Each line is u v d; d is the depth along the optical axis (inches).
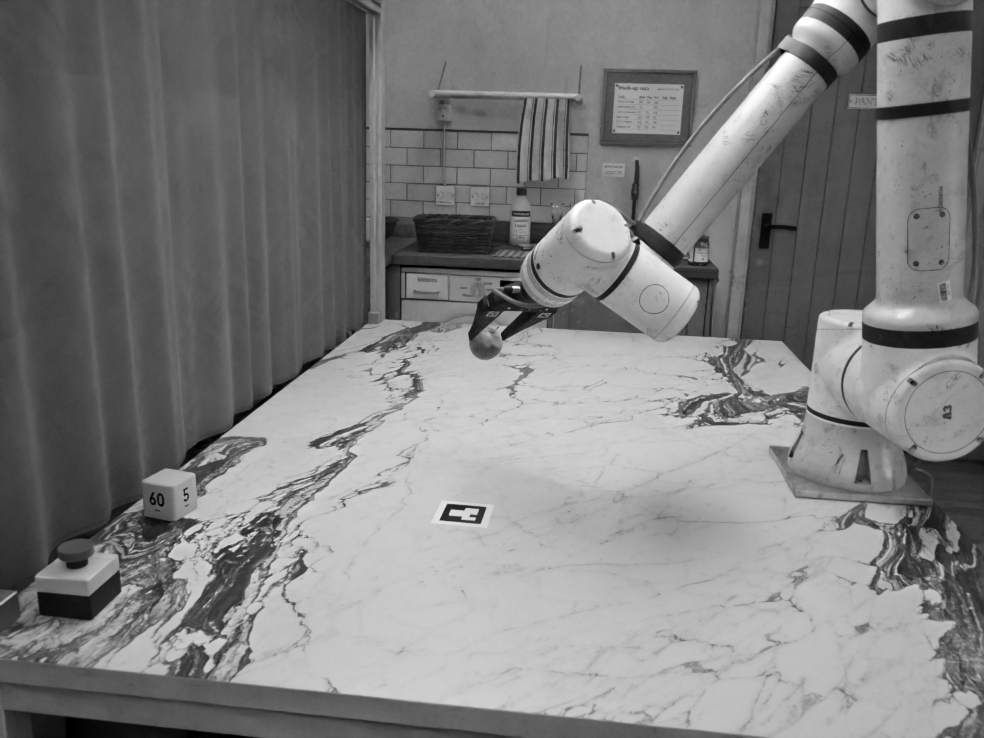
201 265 61.42
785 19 140.56
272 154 73.72
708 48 142.94
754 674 37.53
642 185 149.75
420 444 64.59
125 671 36.41
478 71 148.11
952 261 47.05
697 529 51.66
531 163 142.40
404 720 35.34
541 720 34.56
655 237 52.18
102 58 47.00
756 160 51.39
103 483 49.48
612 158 149.19
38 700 37.80
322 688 35.64
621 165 149.22
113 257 49.20
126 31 49.69
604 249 46.19
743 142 50.88
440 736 35.79
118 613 40.69
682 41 143.13
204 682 36.04
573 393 79.13
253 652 37.96
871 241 147.81
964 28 44.06
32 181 42.72
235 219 66.87
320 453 62.10
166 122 55.80
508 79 147.87
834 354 56.24
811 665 38.32
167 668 36.64
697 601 43.43
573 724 34.43
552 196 151.63
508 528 50.98
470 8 145.67
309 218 84.22
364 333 100.78
